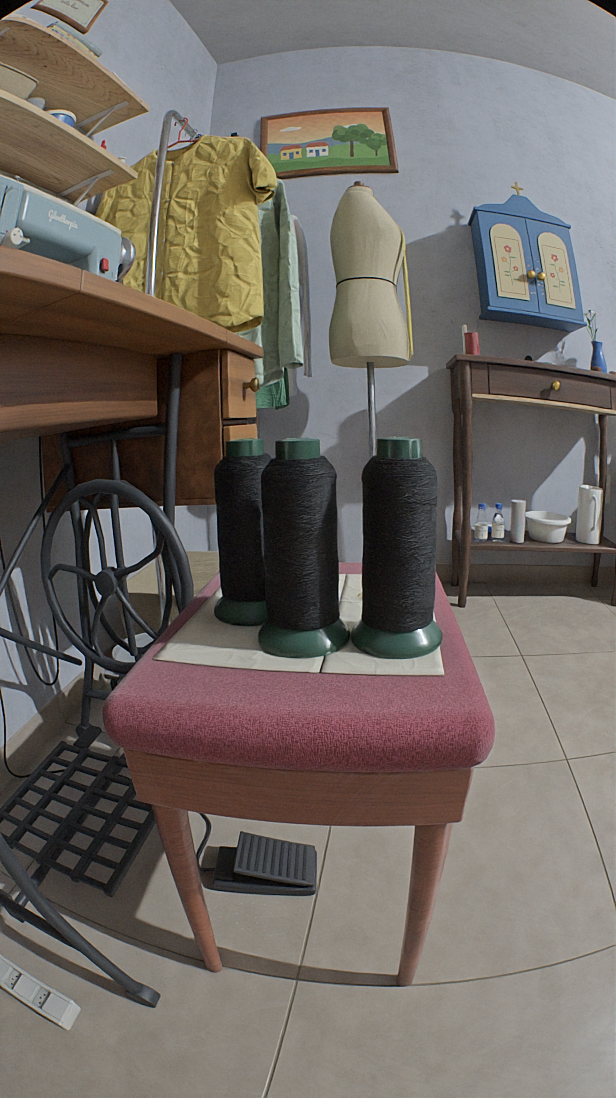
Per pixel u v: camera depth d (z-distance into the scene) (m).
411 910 0.368
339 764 0.305
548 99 1.136
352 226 1.184
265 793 0.333
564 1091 0.134
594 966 0.341
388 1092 0.235
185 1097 0.215
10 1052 0.170
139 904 0.546
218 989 0.412
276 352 1.272
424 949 0.470
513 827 0.677
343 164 1.507
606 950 0.358
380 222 1.167
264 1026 0.356
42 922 0.351
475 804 0.754
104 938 0.463
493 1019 0.320
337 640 0.397
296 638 0.389
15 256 0.211
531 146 1.299
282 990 0.418
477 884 0.573
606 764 0.770
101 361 0.533
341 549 1.982
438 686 0.335
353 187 1.234
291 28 1.052
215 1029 0.343
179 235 0.911
